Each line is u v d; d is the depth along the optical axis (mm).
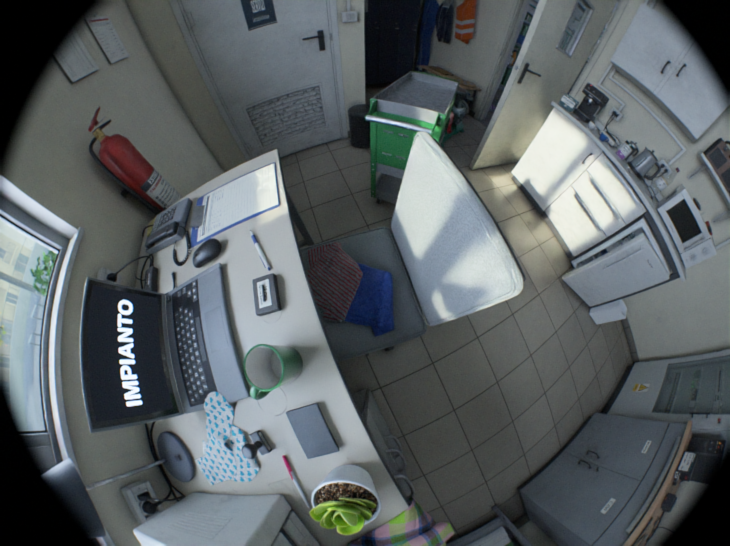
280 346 310
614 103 516
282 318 383
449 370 1012
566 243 1253
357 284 652
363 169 1544
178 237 431
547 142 1024
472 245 325
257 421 299
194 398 282
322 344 368
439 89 895
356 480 213
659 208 423
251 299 394
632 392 628
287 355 296
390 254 746
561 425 816
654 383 473
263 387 257
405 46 1699
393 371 1010
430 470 783
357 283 652
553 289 1199
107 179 258
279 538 129
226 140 1162
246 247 441
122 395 145
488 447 820
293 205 822
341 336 630
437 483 743
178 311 353
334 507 159
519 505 593
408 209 547
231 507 161
